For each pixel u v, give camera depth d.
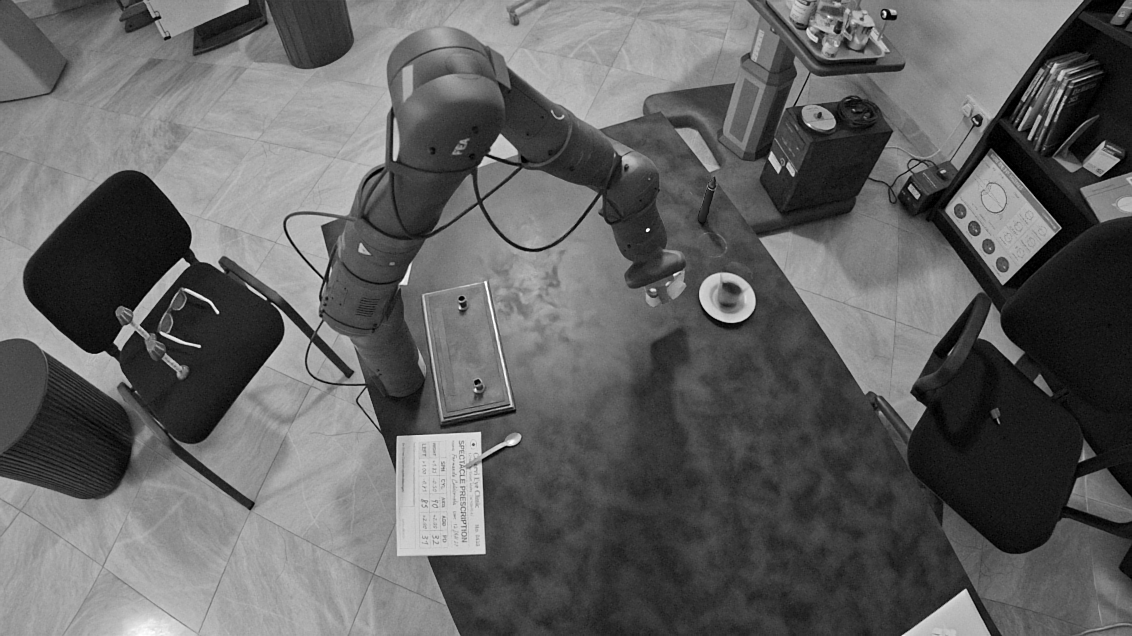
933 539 0.930
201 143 2.448
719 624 0.880
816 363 1.104
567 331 1.135
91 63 2.886
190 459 1.392
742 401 1.068
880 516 0.957
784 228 2.197
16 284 2.075
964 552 1.595
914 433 1.314
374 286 0.701
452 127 0.458
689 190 1.304
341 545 1.634
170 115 2.569
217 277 1.519
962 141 2.126
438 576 0.918
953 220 2.127
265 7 2.989
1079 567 1.544
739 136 2.214
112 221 1.293
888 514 0.958
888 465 1.003
